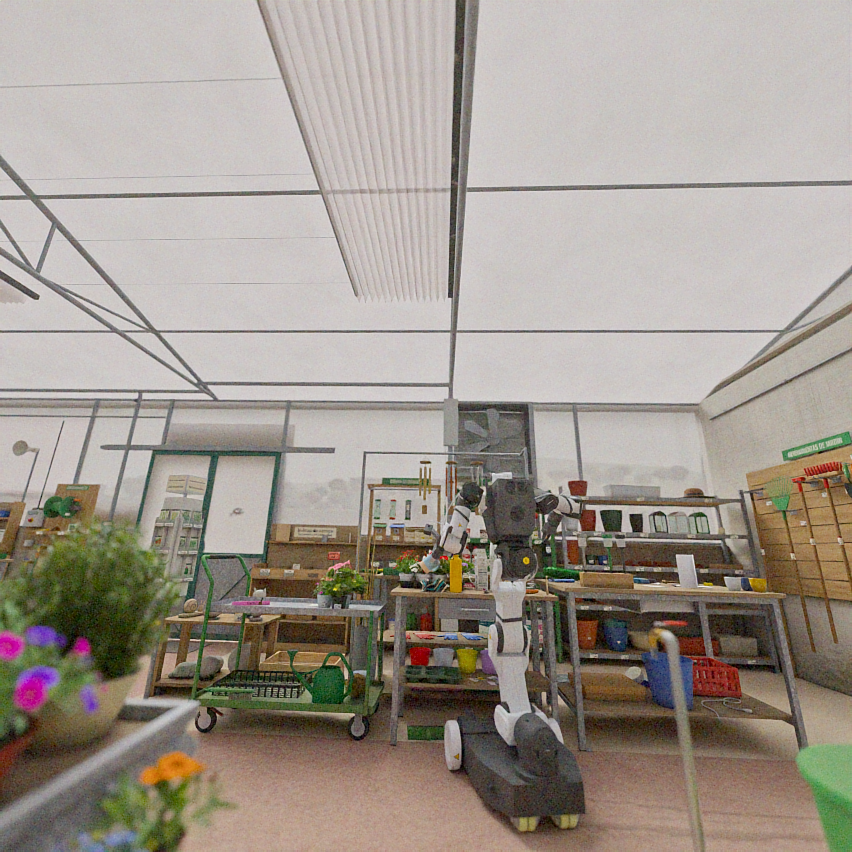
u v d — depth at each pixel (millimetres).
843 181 2862
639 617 4642
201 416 5713
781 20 2171
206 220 3324
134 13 2233
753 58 2314
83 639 921
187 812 1673
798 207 3061
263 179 3014
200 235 3445
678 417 5405
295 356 4857
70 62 2438
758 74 2377
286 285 3903
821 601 3643
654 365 4778
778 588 4054
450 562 2601
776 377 4163
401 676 2539
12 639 658
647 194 3011
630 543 4878
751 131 2633
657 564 4608
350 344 4636
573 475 5243
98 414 5793
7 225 3427
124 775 661
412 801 1788
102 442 5666
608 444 5340
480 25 2229
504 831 1610
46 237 3522
